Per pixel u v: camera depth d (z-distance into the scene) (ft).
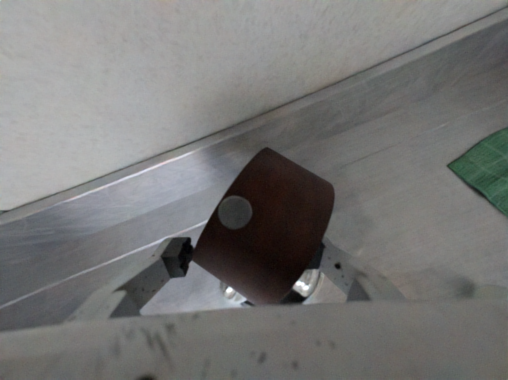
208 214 1.142
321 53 0.596
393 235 1.030
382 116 1.212
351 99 0.835
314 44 0.554
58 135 0.516
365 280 0.198
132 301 0.208
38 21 0.318
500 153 1.087
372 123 1.205
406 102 1.154
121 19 0.347
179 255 0.259
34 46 0.342
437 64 0.857
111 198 0.839
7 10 0.300
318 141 1.187
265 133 0.814
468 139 1.146
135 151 0.687
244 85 0.590
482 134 1.146
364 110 1.010
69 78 0.402
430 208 1.052
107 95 0.461
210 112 0.643
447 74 1.006
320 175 1.148
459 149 1.133
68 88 0.419
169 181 0.896
